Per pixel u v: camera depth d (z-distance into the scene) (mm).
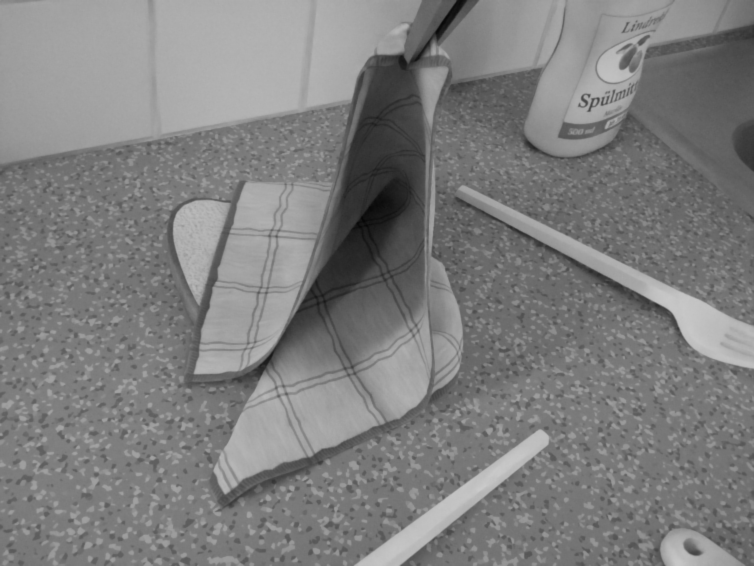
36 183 476
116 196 478
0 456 354
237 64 511
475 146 562
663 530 373
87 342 402
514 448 385
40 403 375
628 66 531
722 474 400
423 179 414
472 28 585
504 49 615
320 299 418
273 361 394
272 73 528
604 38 501
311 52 532
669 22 688
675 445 408
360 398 398
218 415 384
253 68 518
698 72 674
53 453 358
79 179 484
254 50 510
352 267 433
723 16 719
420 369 397
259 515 351
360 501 363
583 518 372
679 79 662
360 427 387
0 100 452
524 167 553
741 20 735
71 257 440
